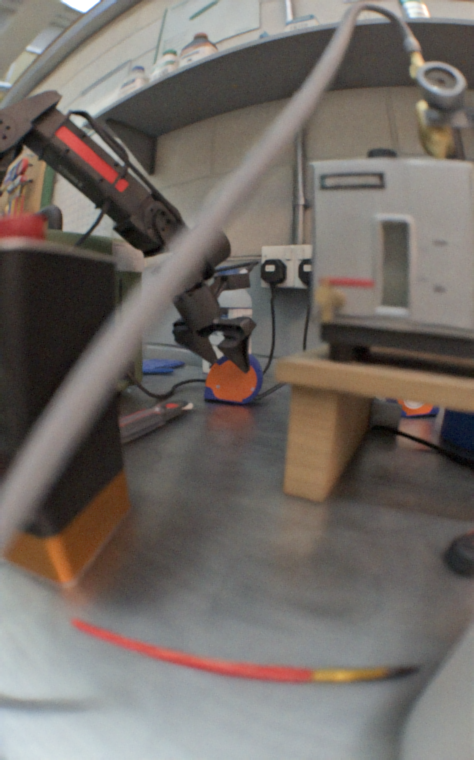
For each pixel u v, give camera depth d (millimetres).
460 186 162
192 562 195
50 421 87
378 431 427
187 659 115
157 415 422
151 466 326
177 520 241
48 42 3802
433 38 257
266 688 102
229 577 182
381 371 218
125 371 520
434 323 194
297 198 618
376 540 211
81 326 177
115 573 177
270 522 242
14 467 138
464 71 311
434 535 206
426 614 134
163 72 593
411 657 106
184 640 132
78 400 89
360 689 94
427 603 142
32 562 155
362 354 296
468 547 164
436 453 350
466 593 140
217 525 237
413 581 164
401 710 76
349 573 181
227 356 482
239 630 140
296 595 166
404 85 437
